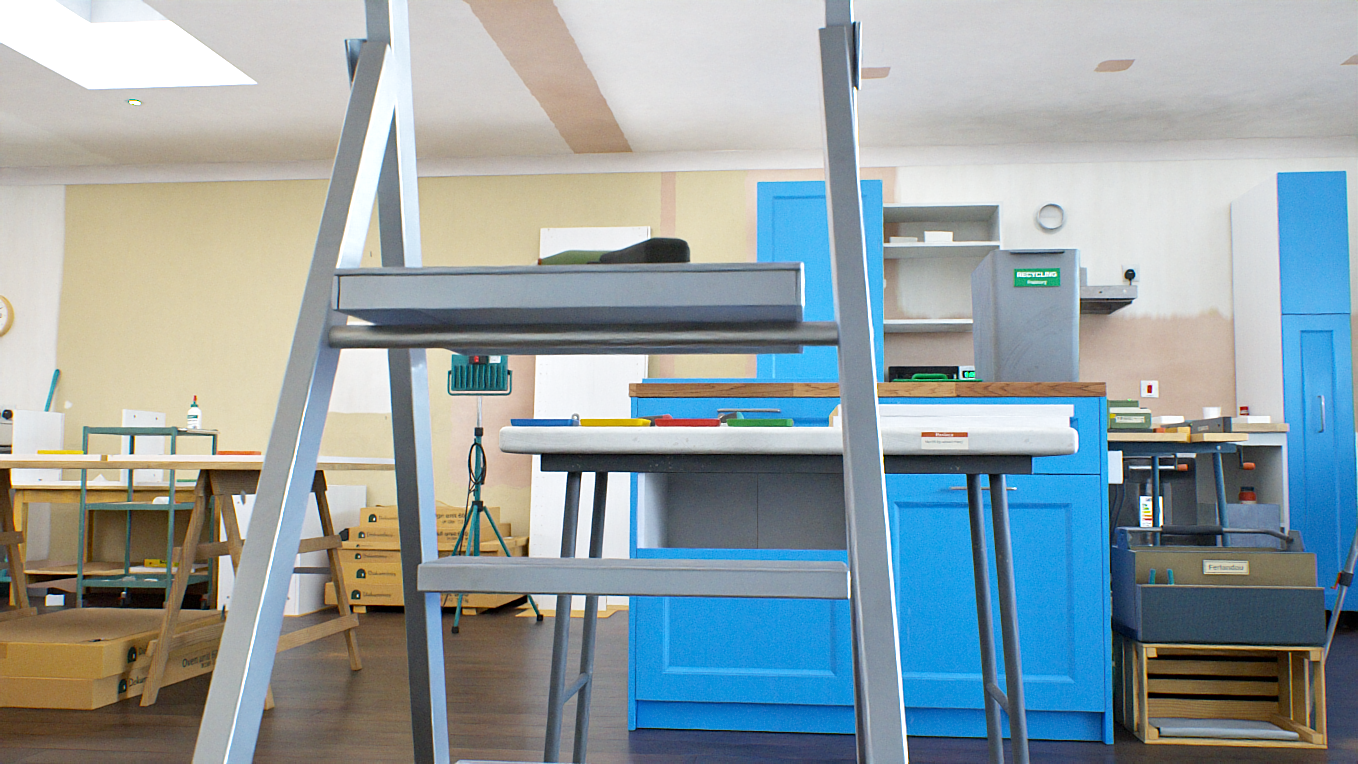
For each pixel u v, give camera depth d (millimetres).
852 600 943
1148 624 2922
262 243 6406
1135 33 4450
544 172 6258
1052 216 5964
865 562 643
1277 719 3083
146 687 3305
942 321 5623
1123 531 3087
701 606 3027
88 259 6507
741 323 717
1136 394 5862
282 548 691
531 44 4601
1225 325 5841
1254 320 5564
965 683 2935
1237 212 5780
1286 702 3086
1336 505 5174
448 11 4276
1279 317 5271
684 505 3607
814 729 2998
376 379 6284
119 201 6512
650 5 4210
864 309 701
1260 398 5492
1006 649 1796
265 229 6410
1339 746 2890
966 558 2965
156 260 6464
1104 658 2905
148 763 2655
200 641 3568
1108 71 4870
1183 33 4448
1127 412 3313
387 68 816
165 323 6433
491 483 6177
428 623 994
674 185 6187
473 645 4493
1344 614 5197
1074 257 3042
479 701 3396
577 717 2116
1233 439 3251
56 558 6403
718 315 861
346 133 789
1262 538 4908
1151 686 3172
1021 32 4447
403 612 5536
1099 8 4214
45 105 5406
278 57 4761
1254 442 5213
